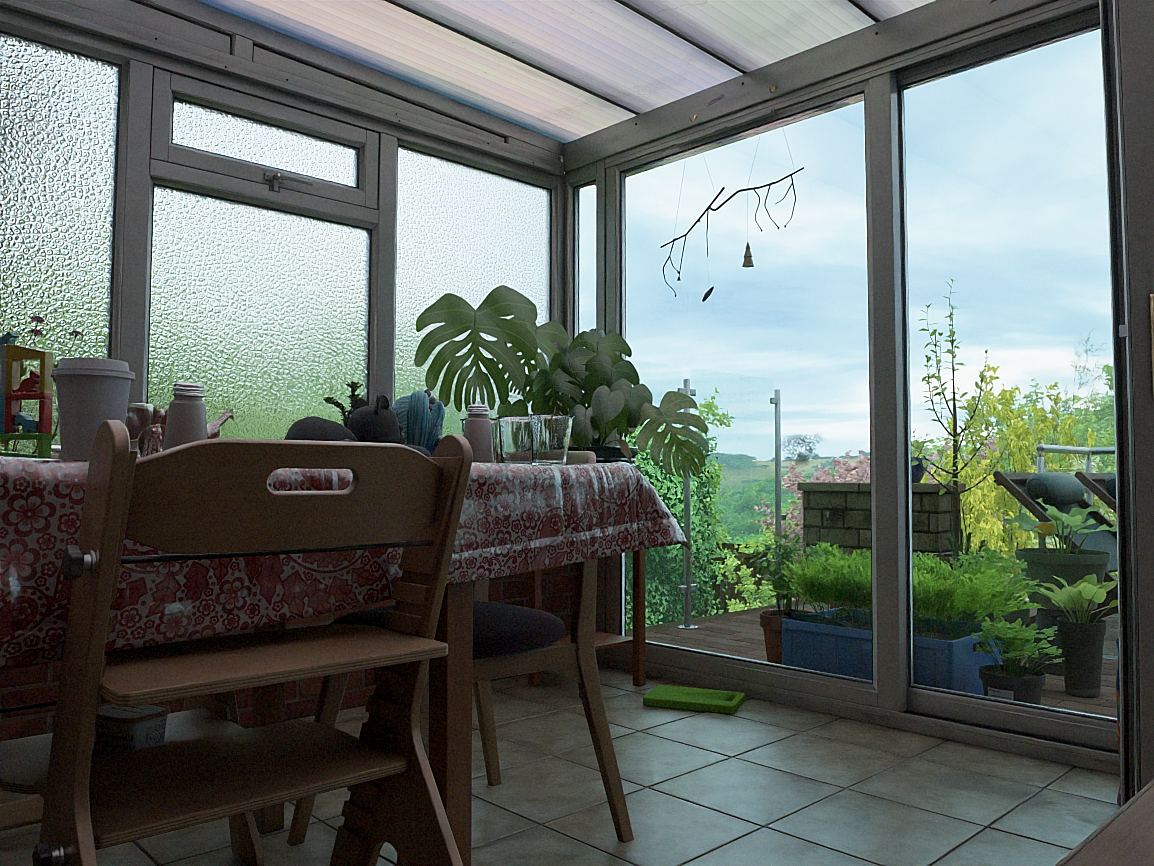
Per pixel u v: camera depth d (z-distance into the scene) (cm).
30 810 178.0
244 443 97.2
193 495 95.6
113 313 252.6
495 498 140.4
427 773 122.2
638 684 313.5
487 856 172.7
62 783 98.0
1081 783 212.4
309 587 118.4
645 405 306.4
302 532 104.0
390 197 315.3
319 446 102.7
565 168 371.7
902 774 220.3
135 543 103.7
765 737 252.4
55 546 98.0
